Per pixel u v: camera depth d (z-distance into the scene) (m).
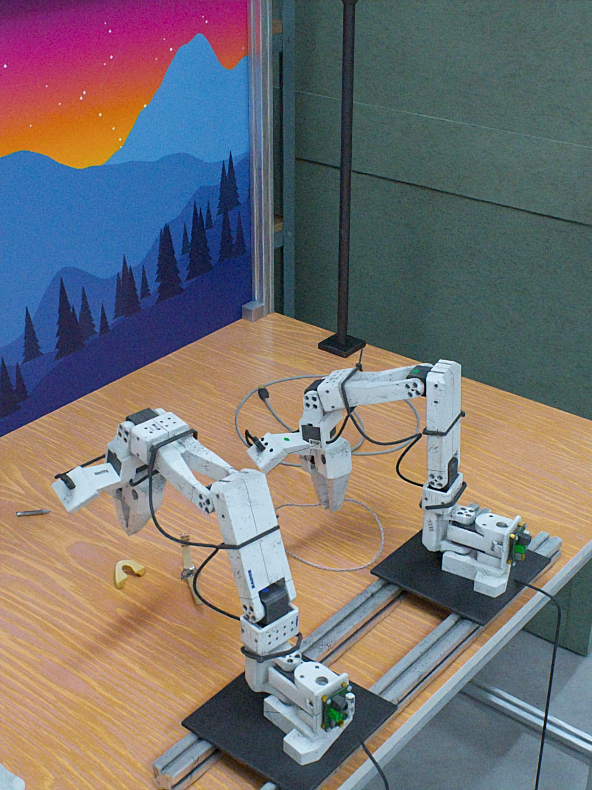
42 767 1.205
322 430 1.414
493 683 2.486
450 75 2.221
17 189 1.668
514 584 1.411
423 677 1.292
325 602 1.438
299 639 1.192
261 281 2.132
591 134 2.093
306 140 2.480
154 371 1.974
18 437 1.784
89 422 1.824
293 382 1.940
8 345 1.742
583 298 2.227
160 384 1.934
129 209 1.852
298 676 1.162
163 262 1.950
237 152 2.011
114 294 1.883
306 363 2.000
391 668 1.292
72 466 1.712
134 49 1.760
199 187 1.963
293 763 1.161
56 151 1.702
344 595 1.450
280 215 2.378
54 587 1.464
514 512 1.609
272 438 1.413
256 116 2.003
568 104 2.098
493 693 2.153
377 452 1.738
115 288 1.880
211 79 1.908
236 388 1.922
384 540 1.551
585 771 2.272
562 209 2.177
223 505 1.138
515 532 1.391
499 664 2.538
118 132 1.785
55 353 1.821
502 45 2.133
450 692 1.361
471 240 2.330
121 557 1.519
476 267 2.347
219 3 1.870
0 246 1.675
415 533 1.565
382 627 1.397
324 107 2.420
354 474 1.693
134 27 1.747
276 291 2.705
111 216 1.826
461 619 1.371
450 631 1.352
